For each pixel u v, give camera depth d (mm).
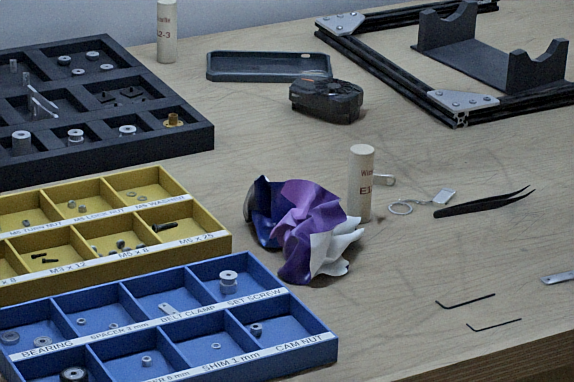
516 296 1410
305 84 1749
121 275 1405
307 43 1958
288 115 1755
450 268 1452
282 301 1355
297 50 1935
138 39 1951
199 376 1235
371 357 1310
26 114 1694
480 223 1535
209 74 1833
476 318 1373
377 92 1824
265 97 1799
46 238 1446
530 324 1367
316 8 2065
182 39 1955
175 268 1386
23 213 1514
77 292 1344
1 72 1798
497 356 1329
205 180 1600
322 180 1609
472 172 1639
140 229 1470
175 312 1353
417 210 1556
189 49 1926
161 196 1557
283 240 1450
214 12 1990
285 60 1897
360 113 1767
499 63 1909
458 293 1411
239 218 1527
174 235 1485
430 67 1900
